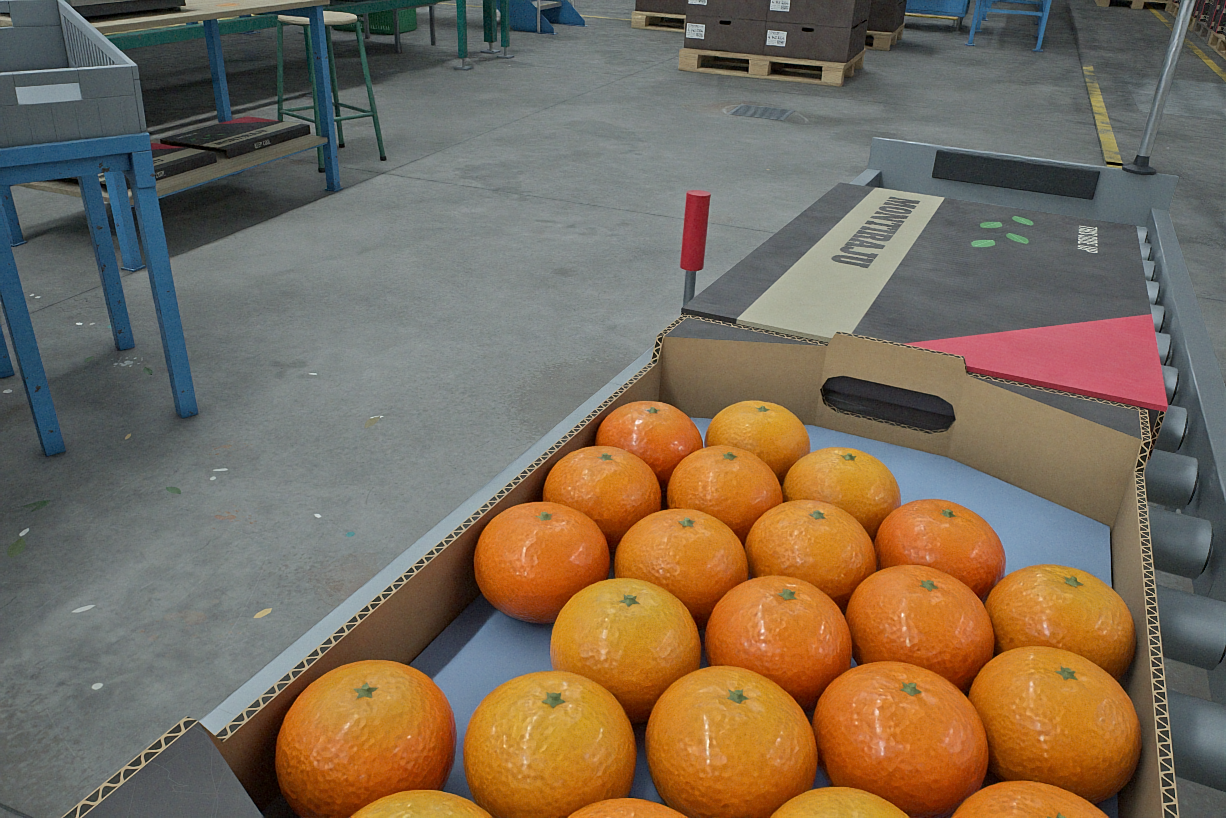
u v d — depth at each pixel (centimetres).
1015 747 35.5
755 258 80.9
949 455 63.8
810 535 44.6
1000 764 36.1
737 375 65.5
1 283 193.5
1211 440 89.9
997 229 95.3
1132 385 60.5
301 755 32.0
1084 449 56.9
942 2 980.7
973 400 61.5
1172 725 57.7
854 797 30.6
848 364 64.4
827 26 671.3
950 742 33.6
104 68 188.1
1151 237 170.5
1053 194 185.8
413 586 41.4
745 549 46.9
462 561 45.1
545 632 44.7
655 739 34.2
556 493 48.8
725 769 32.3
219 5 335.1
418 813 28.9
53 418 209.9
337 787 31.4
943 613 39.9
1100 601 41.1
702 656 43.9
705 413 66.7
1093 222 100.7
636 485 48.8
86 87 187.8
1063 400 58.6
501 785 32.0
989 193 192.6
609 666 37.1
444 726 33.8
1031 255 87.2
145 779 28.6
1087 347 66.2
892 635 39.9
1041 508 58.0
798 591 40.3
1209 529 77.7
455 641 43.8
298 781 31.8
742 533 49.1
